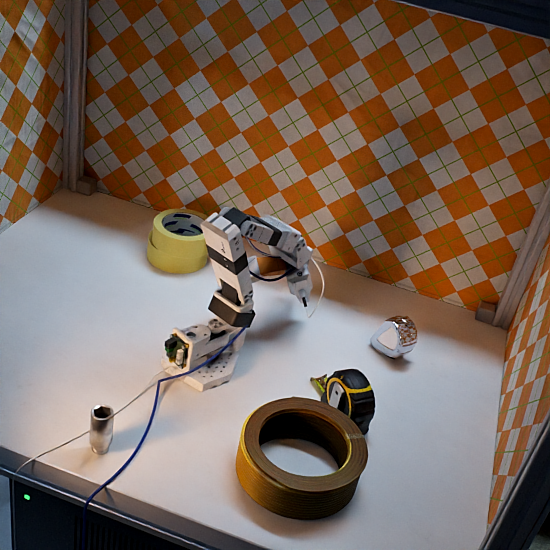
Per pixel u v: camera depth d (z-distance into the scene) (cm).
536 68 114.1
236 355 113.6
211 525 89.7
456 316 135.2
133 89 136.4
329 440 101.6
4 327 112.1
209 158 138.6
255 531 90.1
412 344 118.7
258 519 91.6
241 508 92.5
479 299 136.2
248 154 135.8
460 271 134.6
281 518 92.3
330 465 100.8
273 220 108.8
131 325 117.6
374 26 118.2
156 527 94.9
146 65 133.3
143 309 121.4
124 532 121.7
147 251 133.3
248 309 108.7
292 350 119.3
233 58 127.8
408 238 134.5
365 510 95.6
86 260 129.8
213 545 91.1
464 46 115.7
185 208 145.6
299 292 117.3
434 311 135.3
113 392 105.0
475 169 124.6
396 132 125.6
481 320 135.0
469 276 134.6
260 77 128.0
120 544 123.6
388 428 108.5
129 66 134.4
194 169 140.7
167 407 104.4
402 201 131.3
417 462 104.0
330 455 102.3
